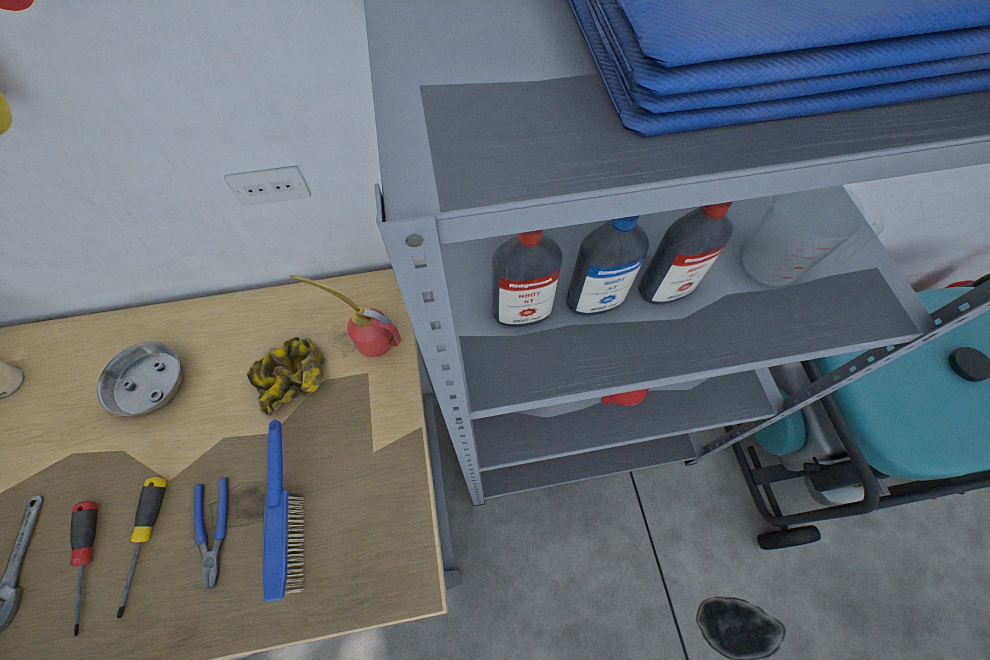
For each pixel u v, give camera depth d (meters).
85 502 0.816
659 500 1.644
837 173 0.341
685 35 0.282
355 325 0.896
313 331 0.995
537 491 1.659
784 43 0.288
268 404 0.912
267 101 0.689
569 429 1.131
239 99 0.678
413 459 0.875
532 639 1.463
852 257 0.820
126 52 0.598
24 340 0.989
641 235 0.630
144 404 0.912
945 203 1.290
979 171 1.182
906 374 1.175
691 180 0.320
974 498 1.642
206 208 0.844
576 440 1.119
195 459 0.877
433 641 1.461
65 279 0.940
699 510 1.628
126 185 0.772
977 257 1.657
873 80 0.325
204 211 0.850
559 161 0.327
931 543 1.579
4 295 0.949
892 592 1.515
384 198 0.313
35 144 0.683
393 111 0.350
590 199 0.318
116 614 0.766
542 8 0.408
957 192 1.251
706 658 1.439
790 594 1.514
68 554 0.806
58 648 0.746
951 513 1.620
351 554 0.804
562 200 0.313
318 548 0.808
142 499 0.816
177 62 0.619
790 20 0.287
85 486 0.856
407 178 0.321
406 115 0.348
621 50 0.311
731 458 1.707
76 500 0.845
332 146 0.777
